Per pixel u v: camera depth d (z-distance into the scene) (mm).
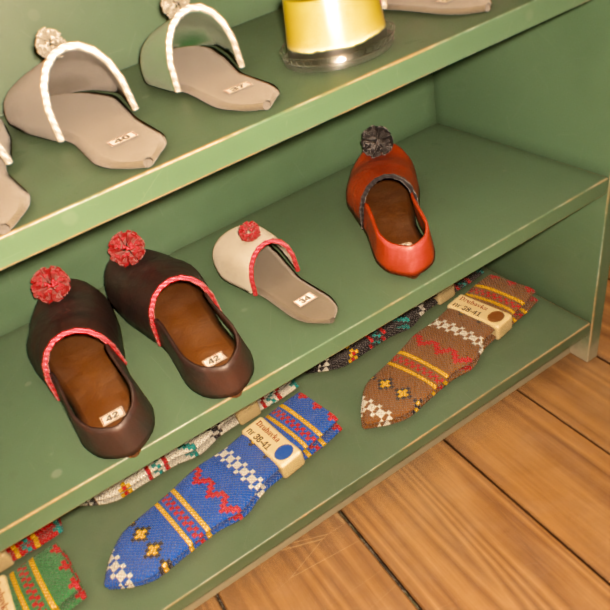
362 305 614
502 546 706
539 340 834
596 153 693
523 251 885
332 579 721
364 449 758
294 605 707
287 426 781
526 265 895
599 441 784
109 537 742
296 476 750
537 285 896
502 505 746
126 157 422
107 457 521
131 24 633
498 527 725
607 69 630
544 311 876
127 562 680
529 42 696
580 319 848
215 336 617
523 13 515
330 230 739
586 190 685
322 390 853
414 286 619
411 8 560
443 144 849
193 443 797
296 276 671
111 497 765
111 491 766
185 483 748
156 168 415
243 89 479
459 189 746
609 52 619
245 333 622
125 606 667
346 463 748
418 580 698
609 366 873
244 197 801
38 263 703
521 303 868
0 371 666
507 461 791
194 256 764
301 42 487
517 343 839
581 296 829
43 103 467
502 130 801
